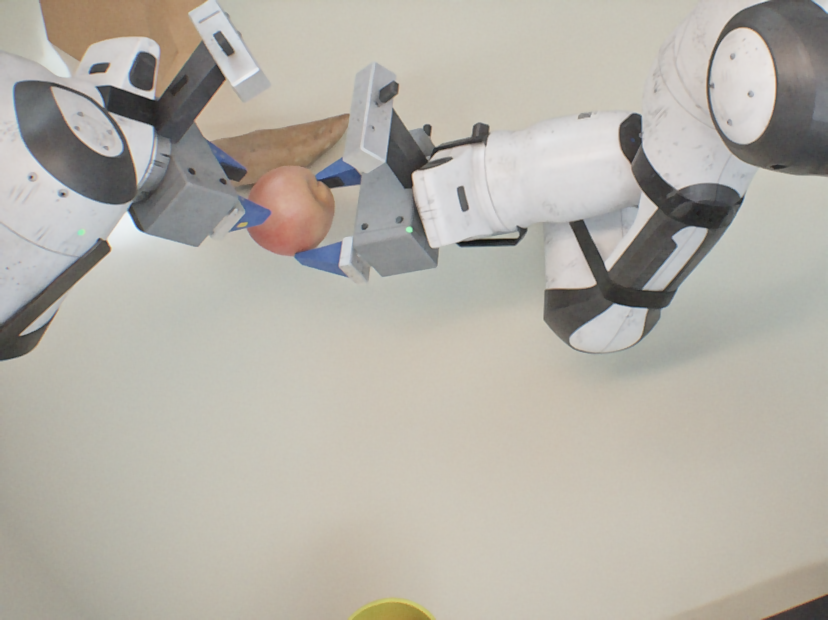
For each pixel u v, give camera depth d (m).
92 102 0.851
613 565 1.038
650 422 1.119
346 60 1.395
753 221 1.255
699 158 0.902
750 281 1.211
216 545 1.050
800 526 1.057
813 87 0.687
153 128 0.950
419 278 1.215
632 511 1.067
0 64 0.834
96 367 1.156
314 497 1.076
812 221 1.254
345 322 1.185
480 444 1.106
